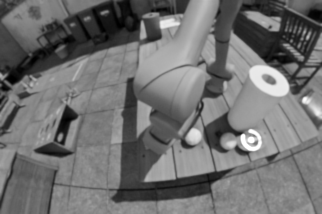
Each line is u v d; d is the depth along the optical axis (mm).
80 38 3309
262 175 836
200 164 381
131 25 2934
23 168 763
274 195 708
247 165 922
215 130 443
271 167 851
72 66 2575
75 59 2778
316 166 702
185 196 885
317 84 1217
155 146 355
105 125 1443
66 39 3704
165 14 2887
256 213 671
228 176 914
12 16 2530
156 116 183
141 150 445
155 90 128
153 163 410
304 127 355
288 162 823
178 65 124
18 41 3247
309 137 326
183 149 423
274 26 1374
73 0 2770
